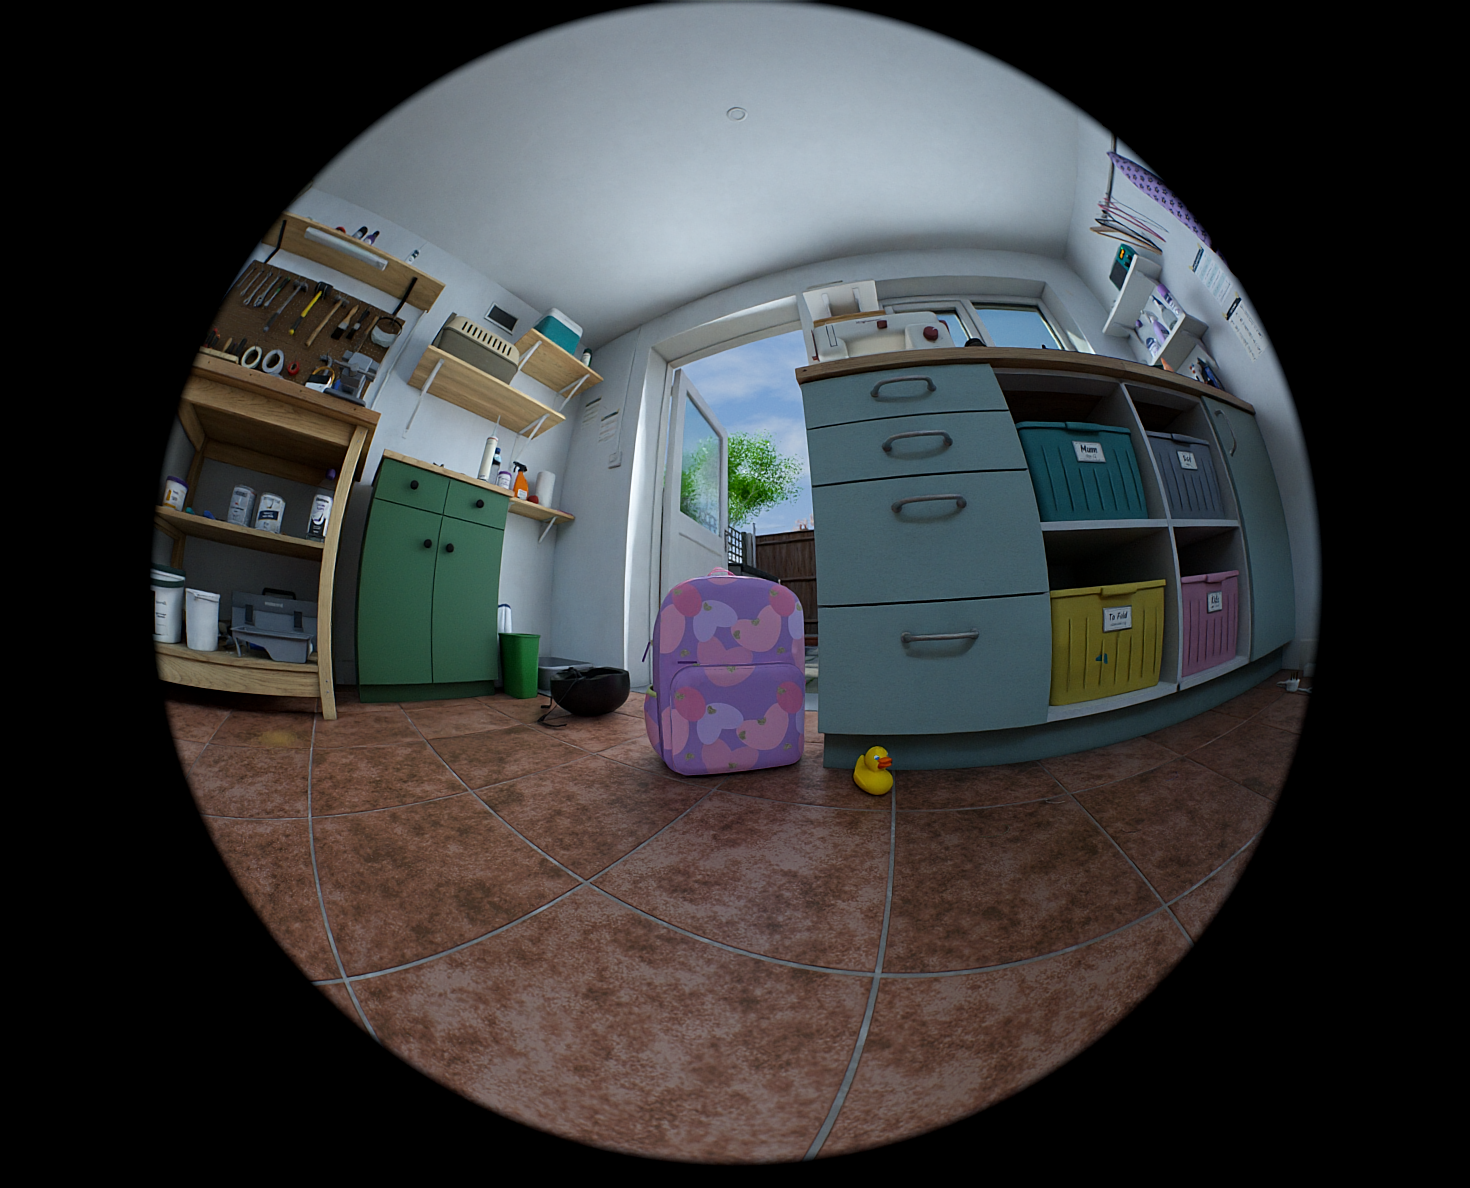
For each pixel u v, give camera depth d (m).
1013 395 0.582
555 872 0.265
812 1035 0.075
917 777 0.523
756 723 0.625
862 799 0.478
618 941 0.179
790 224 1.089
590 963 0.141
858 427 0.621
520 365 1.367
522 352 1.368
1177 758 0.165
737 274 1.472
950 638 0.475
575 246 1.104
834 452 0.638
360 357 0.366
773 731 0.630
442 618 0.902
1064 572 0.794
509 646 1.136
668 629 0.648
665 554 1.823
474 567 1.041
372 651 0.633
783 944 0.187
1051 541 0.529
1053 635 0.461
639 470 1.689
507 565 1.541
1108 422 0.447
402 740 0.478
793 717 0.643
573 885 0.250
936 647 0.520
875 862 0.302
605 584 1.620
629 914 0.221
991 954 0.101
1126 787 0.211
